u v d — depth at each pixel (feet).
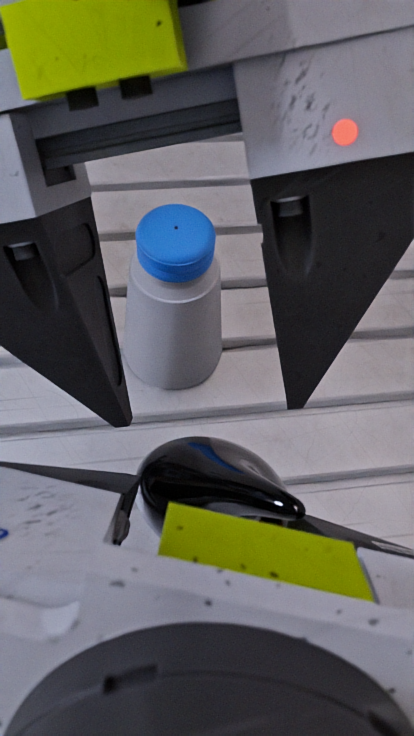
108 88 0.363
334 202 0.384
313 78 0.346
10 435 1.170
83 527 0.319
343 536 0.451
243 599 0.228
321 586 0.249
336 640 0.228
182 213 0.940
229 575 0.242
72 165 0.479
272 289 0.433
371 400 1.237
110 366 0.512
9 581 0.268
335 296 0.434
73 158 0.430
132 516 1.069
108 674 0.211
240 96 0.354
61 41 0.322
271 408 1.211
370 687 0.225
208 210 1.427
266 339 1.277
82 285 0.469
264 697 0.194
